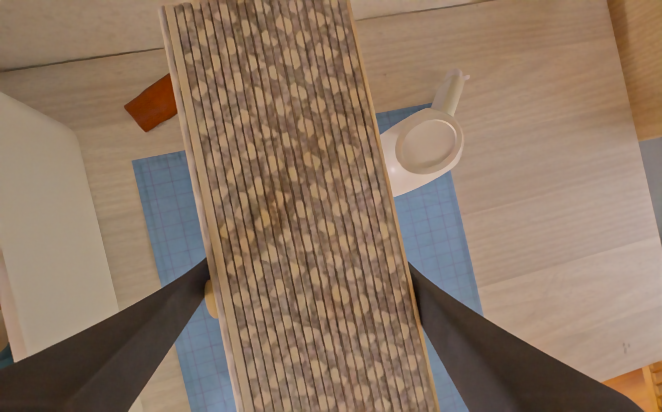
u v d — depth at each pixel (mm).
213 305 110
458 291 382
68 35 293
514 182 398
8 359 285
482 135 393
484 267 389
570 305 406
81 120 328
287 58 105
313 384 100
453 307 91
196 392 336
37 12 259
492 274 391
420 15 385
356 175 105
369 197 105
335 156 105
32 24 270
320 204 104
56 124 295
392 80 378
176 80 102
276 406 99
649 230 426
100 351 63
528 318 396
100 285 303
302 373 100
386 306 104
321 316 102
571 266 407
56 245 257
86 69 329
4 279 201
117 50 331
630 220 422
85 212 306
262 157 103
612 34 425
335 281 103
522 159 401
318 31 107
